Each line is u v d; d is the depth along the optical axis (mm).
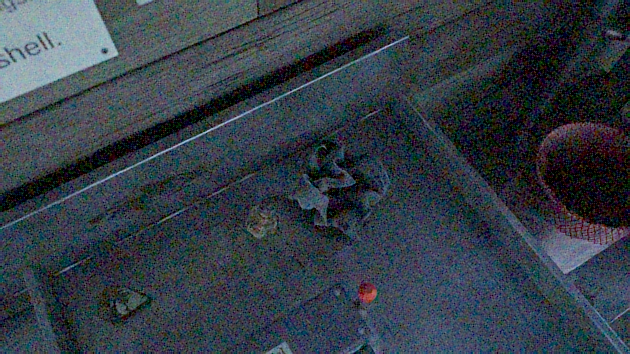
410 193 791
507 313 703
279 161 814
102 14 493
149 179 666
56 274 720
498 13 938
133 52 550
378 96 830
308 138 815
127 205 686
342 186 761
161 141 642
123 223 717
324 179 753
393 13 756
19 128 548
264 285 718
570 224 861
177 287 715
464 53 995
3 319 703
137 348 675
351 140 836
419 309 704
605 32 948
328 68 702
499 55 1096
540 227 939
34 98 528
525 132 1254
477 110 1300
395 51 746
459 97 1163
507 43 1068
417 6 776
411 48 867
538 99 1148
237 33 613
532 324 696
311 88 703
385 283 722
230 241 749
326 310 617
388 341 683
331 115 795
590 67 1552
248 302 706
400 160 819
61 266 719
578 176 1078
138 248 743
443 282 723
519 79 1290
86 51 514
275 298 710
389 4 733
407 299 711
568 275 1143
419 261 738
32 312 712
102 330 686
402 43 739
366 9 713
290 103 704
